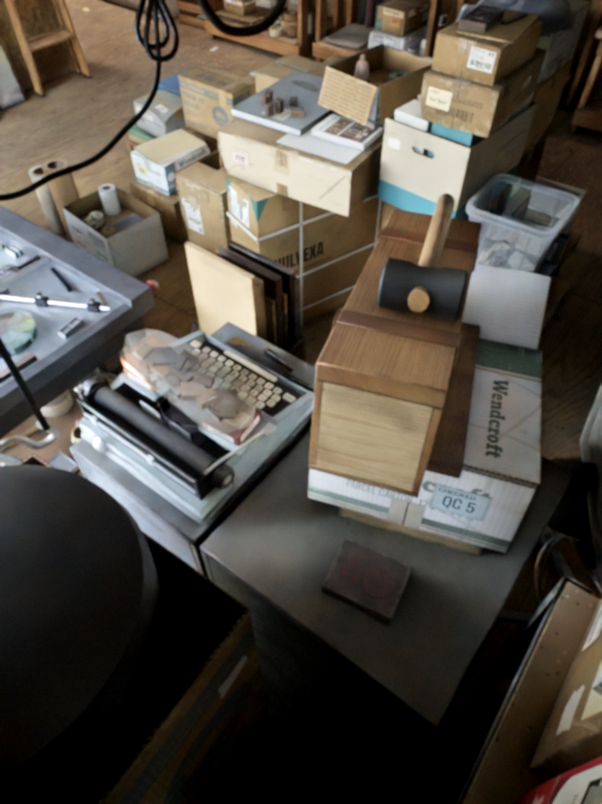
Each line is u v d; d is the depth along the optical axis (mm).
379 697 794
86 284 1526
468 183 1838
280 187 2080
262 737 1604
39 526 544
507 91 1633
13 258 1599
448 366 602
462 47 1589
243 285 1333
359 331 644
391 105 1982
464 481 763
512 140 1924
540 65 1791
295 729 1372
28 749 436
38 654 470
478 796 601
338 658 799
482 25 1580
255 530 905
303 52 4581
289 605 829
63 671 463
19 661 466
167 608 736
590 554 1946
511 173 2069
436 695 753
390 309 681
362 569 839
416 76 2002
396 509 838
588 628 699
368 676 770
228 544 890
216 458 933
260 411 931
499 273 1015
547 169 3579
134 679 511
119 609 501
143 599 518
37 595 501
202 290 1464
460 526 820
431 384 579
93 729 474
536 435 796
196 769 704
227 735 764
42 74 4389
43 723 444
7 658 467
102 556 527
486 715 945
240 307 1398
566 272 2925
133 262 2855
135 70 4591
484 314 989
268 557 876
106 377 1757
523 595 1857
